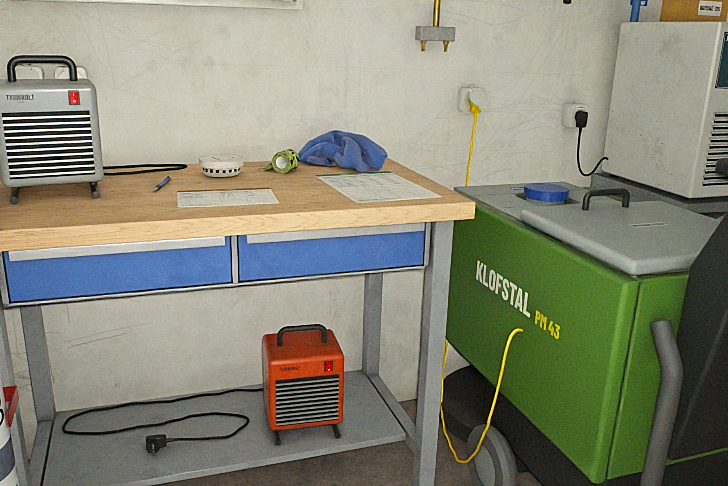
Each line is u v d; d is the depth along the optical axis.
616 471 1.345
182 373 1.959
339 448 1.706
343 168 1.760
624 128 2.082
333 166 1.794
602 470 1.329
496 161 2.099
